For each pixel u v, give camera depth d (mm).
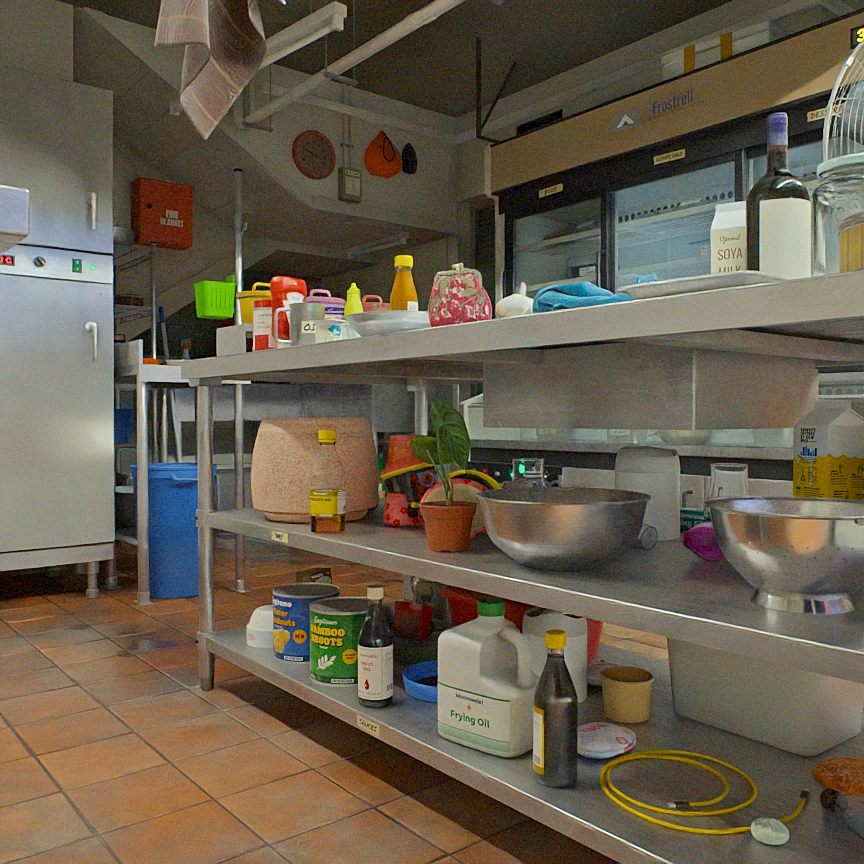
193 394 4989
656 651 2423
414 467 1805
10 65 3548
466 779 1303
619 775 1261
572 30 3976
